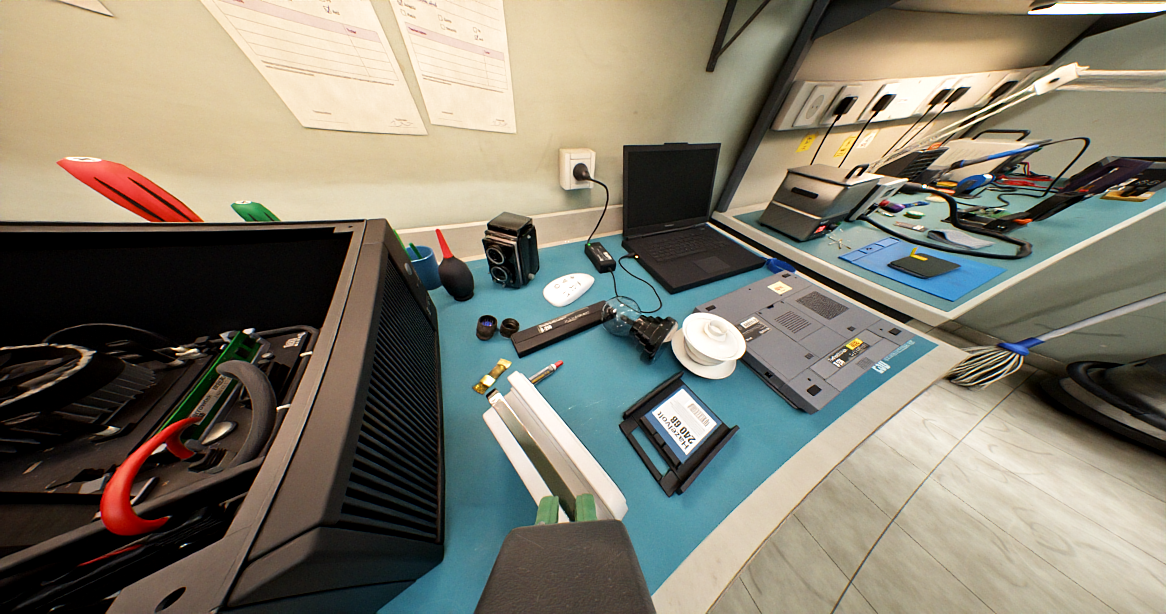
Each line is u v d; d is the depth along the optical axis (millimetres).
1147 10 1017
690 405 372
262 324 378
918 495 1129
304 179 440
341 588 170
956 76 1089
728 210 993
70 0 328
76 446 296
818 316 527
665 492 299
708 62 630
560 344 446
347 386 181
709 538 283
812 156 1038
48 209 394
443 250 434
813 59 738
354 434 167
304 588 144
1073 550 1103
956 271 740
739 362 456
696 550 275
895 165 1125
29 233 271
